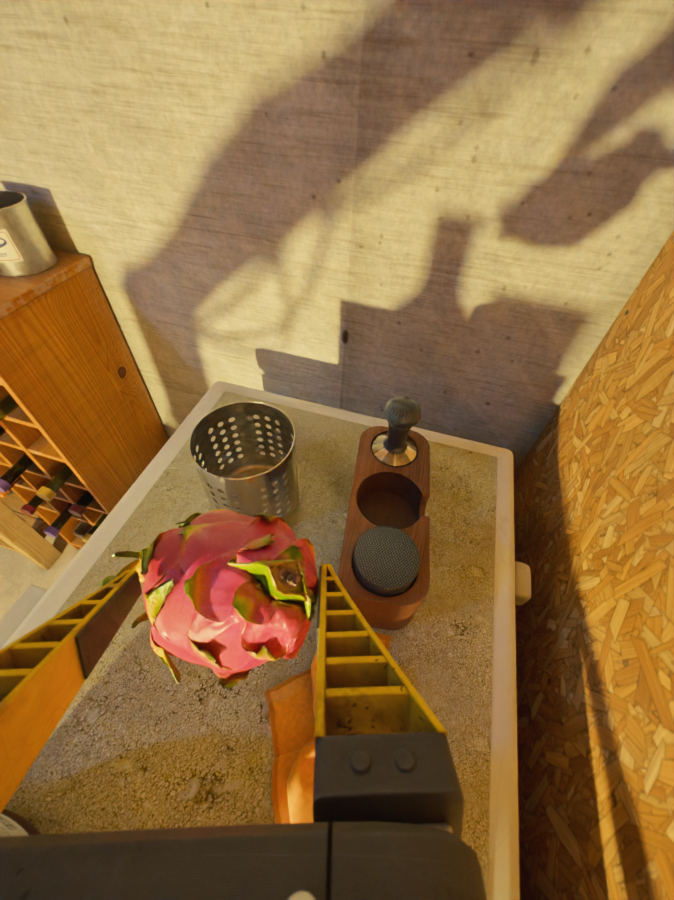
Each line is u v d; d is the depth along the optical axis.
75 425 0.816
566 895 0.371
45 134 0.607
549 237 0.511
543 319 0.590
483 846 0.324
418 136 0.475
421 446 0.504
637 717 0.337
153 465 0.571
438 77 0.432
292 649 0.160
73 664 0.126
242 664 0.156
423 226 0.545
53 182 0.662
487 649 0.424
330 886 0.062
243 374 0.868
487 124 0.449
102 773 0.344
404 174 0.507
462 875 0.066
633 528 0.404
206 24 0.457
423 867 0.065
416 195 0.520
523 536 0.702
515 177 0.476
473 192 0.499
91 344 0.805
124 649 0.409
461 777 0.352
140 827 0.323
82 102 0.558
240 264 0.671
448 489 0.563
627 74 0.392
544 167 0.462
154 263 0.721
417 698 0.099
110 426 0.913
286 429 0.490
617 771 0.345
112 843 0.067
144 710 0.375
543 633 0.539
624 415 0.473
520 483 0.790
